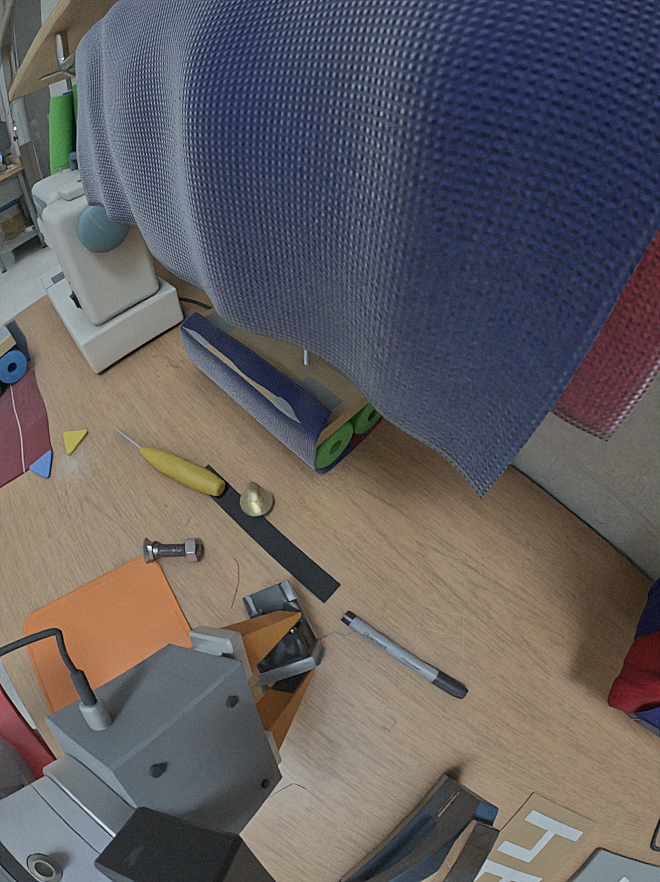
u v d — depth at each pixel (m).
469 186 0.052
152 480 0.393
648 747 0.187
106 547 0.342
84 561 0.330
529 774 0.207
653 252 0.056
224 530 0.364
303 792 0.213
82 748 0.077
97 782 0.071
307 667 0.214
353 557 0.352
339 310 0.111
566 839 0.141
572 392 0.097
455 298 0.074
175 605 0.312
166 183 0.120
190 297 0.605
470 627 0.308
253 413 0.406
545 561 0.345
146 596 0.314
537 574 0.337
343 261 0.093
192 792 0.093
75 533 0.347
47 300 0.630
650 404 0.245
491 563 0.347
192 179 0.093
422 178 0.055
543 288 0.062
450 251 0.065
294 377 0.377
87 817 0.055
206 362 0.420
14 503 0.359
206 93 0.068
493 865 0.140
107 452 0.412
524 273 0.063
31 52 0.132
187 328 0.423
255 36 0.055
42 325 0.575
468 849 0.109
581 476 0.351
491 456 0.101
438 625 0.311
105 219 0.334
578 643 0.286
